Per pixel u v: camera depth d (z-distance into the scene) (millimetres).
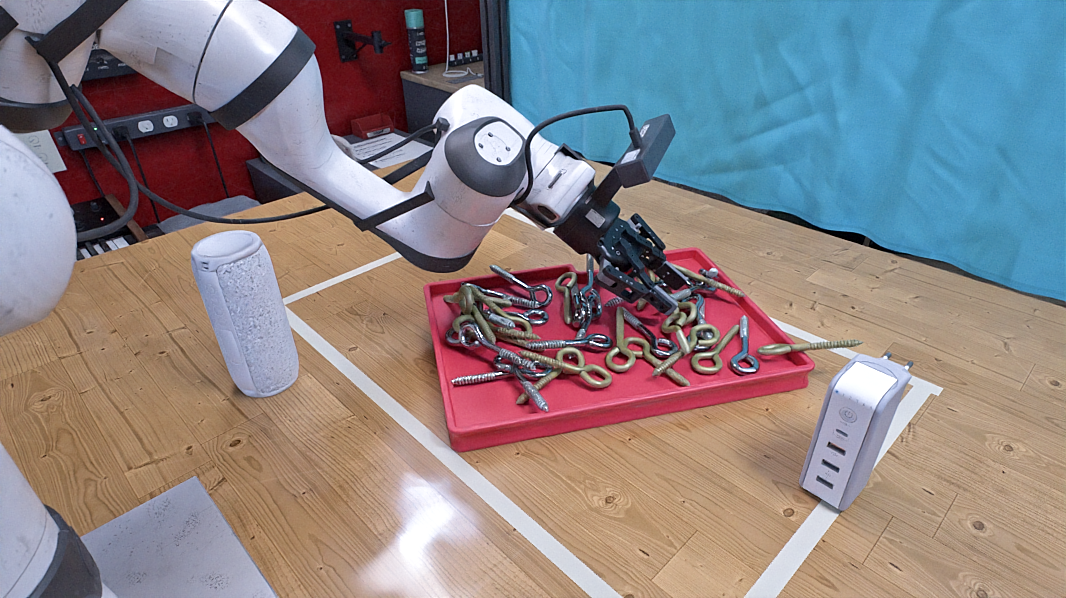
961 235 881
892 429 627
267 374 667
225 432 641
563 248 968
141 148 1725
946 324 779
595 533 530
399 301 847
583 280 849
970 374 697
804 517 541
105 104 1631
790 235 991
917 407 654
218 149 1861
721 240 981
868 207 966
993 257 852
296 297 859
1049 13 727
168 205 594
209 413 666
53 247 262
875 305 818
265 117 566
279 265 938
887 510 546
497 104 697
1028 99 767
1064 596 478
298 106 574
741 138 1054
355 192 664
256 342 643
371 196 676
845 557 508
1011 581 489
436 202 641
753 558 508
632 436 625
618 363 702
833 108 935
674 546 519
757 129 1020
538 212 703
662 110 1141
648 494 564
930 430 626
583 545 521
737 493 564
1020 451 601
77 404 682
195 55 523
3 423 659
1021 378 690
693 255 900
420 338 773
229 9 529
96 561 506
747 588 486
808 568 500
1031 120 770
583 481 578
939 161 856
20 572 324
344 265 934
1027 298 825
